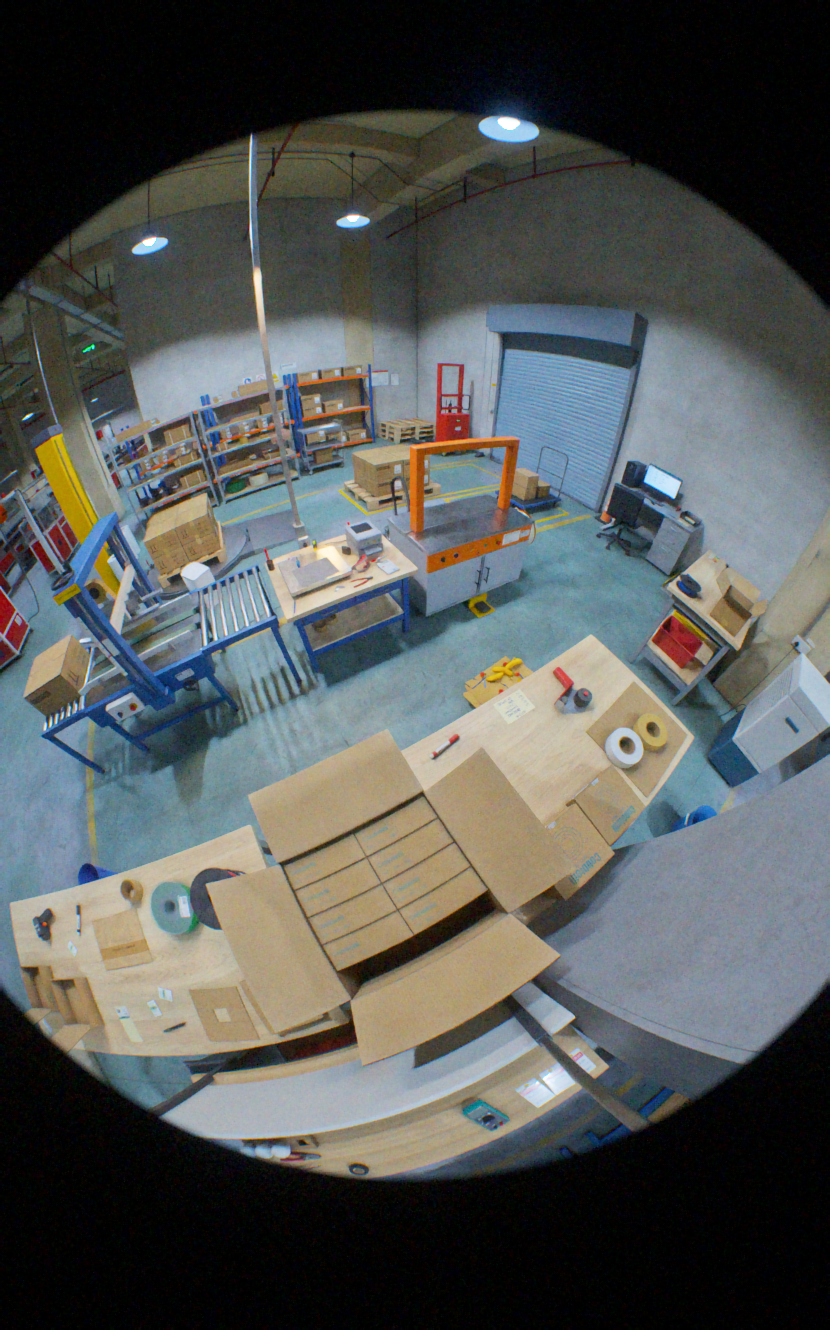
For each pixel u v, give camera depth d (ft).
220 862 2.671
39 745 5.634
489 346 14.443
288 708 7.199
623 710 3.925
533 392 14.018
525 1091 0.957
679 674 6.699
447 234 9.875
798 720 3.329
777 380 3.767
